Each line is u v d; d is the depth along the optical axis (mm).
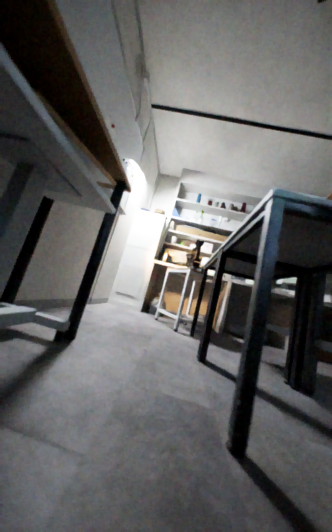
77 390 534
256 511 333
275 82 1794
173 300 3170
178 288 3208
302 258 1023
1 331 783
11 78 369
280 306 2808
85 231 1610
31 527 240
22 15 427
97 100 1300
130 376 696
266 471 427
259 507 342
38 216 1011
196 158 3018
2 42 493
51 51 484
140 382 671
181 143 2802
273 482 403
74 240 1487
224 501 336
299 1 1314
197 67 1839
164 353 1059
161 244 3032
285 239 850
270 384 1015
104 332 1152
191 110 2273
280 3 1343
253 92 1921
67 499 278
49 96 617
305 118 2031
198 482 358
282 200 572
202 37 1621
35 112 437
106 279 2294
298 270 1158
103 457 357
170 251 2963
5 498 261
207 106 2177
